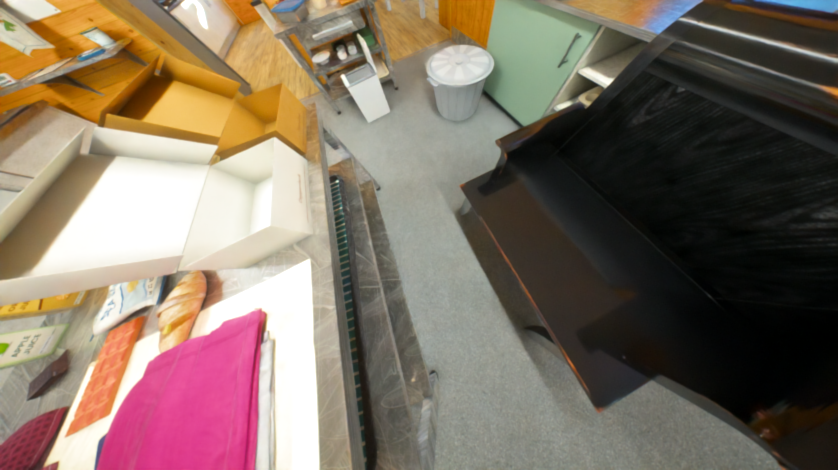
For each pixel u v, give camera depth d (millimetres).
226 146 496
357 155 1603
